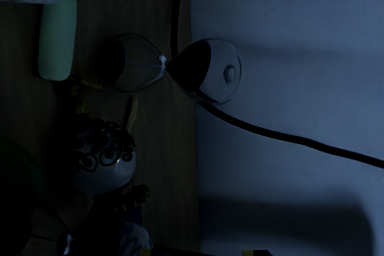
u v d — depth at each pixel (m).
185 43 0.922
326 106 0.894
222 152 0.970
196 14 0.940
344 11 0.857
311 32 0.880
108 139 0.744
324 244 0.937
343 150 0.768
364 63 0.861
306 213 0.938
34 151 0.749
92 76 0.802
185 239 0.968
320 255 0.943
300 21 0.883
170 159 0.925
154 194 0.908
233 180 0.972
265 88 0.923
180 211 0.953
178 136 0.932
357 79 0.869
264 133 0.817
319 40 0.878
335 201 0.917
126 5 0.831
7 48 0.707
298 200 0.939
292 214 0.947
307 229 0.942
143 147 0.882
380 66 0.854
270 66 0.913
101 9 0.801
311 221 0.937
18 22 0.714
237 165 0.965
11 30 0.708
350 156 0.763
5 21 0.701
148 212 0.902
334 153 0.773
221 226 0.997
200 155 0.985
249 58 0.923
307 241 0.946
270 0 0.893
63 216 0.791
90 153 0.739
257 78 0.924
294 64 0.899
